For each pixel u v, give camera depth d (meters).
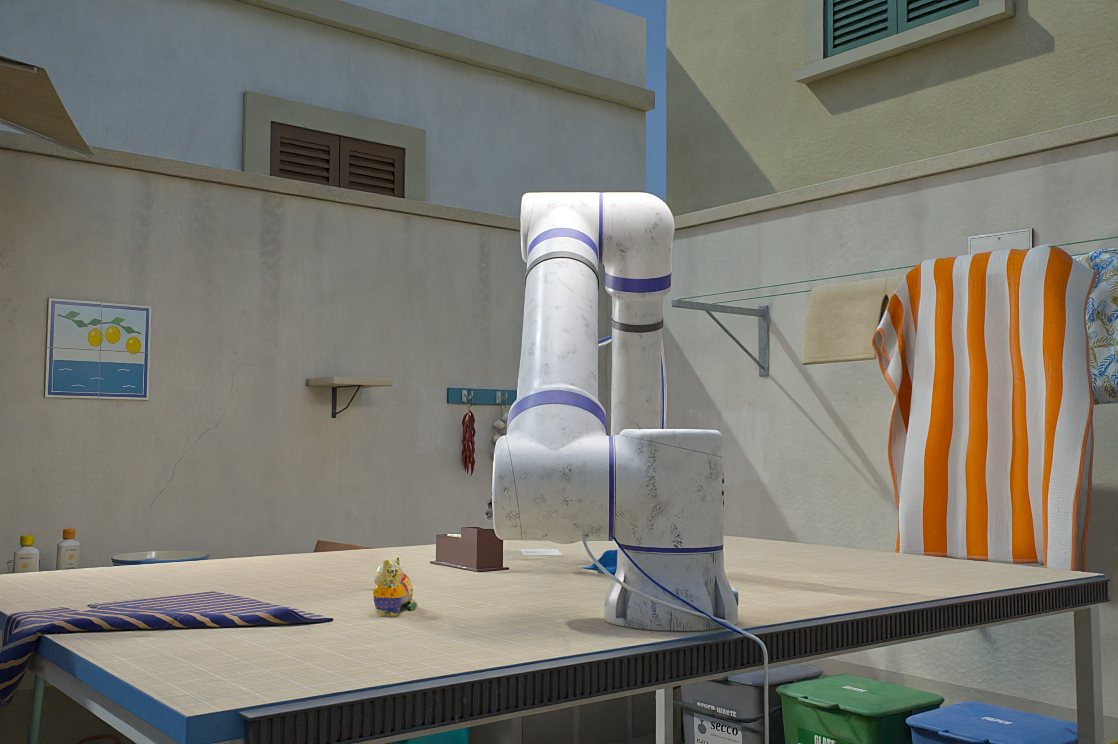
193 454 3.472
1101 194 2.987
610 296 4.600
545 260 1.879
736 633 1.508
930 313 2.864
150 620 1.496
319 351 3.764
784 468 3.812
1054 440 2.551
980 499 2.721
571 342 1.736
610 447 1.566
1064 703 3.003
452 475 4.083
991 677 3.172
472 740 3.753
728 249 4.073
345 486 3.802
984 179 3.262
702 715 3.453
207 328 3.520
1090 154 3.016
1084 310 2.613
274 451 3.643
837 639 1.618
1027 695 3.086
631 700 3.906
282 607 1.671
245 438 3.582
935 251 3.380
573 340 1.741
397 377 3.954
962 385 2.789
